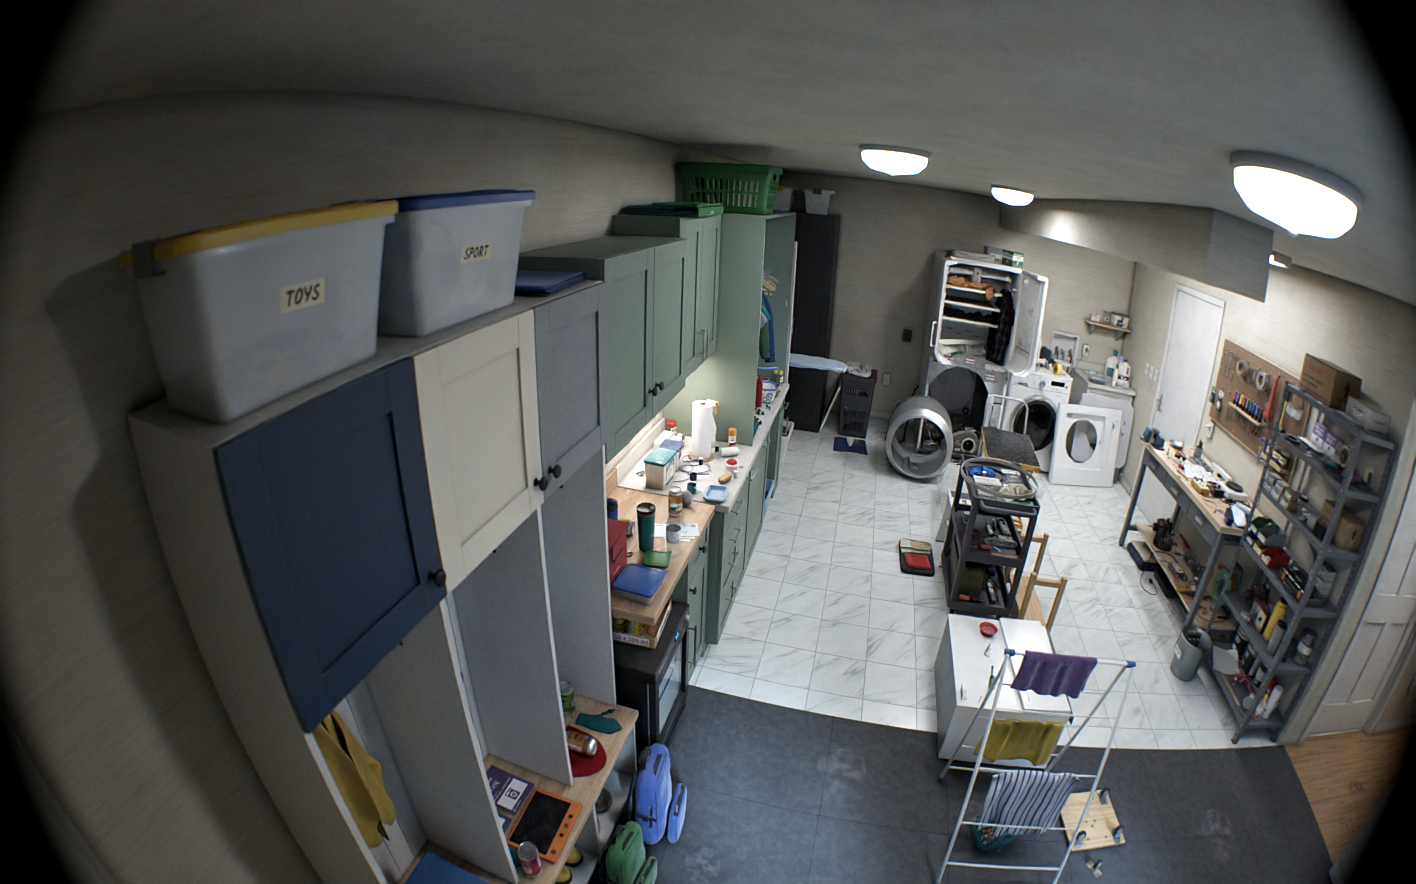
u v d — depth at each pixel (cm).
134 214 64.3
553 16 73.4
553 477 157.9
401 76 100.9
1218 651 286.0
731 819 233.8
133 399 70.7
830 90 126.7
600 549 206.6
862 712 292.1
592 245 213.7
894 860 212.2
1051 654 182.2
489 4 64.7
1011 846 210.6
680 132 255.8
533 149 189.6
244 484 65.2
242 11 44.3
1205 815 196.7
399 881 147.4
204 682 87.6
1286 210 69.1
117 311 64.7
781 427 479.7
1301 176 61.9
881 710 293.0
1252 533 265.0
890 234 619.1
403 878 148.8
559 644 228.8
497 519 132.8
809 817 234.7
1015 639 282.1
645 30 83.4
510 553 163.2
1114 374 539.5
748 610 368.9
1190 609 304.4
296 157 99.0
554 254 185.7
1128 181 175.7
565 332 155.7
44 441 51.8
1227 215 164.6
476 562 125.8
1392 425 159.8
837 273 649.8
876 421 681.7
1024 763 247.7
